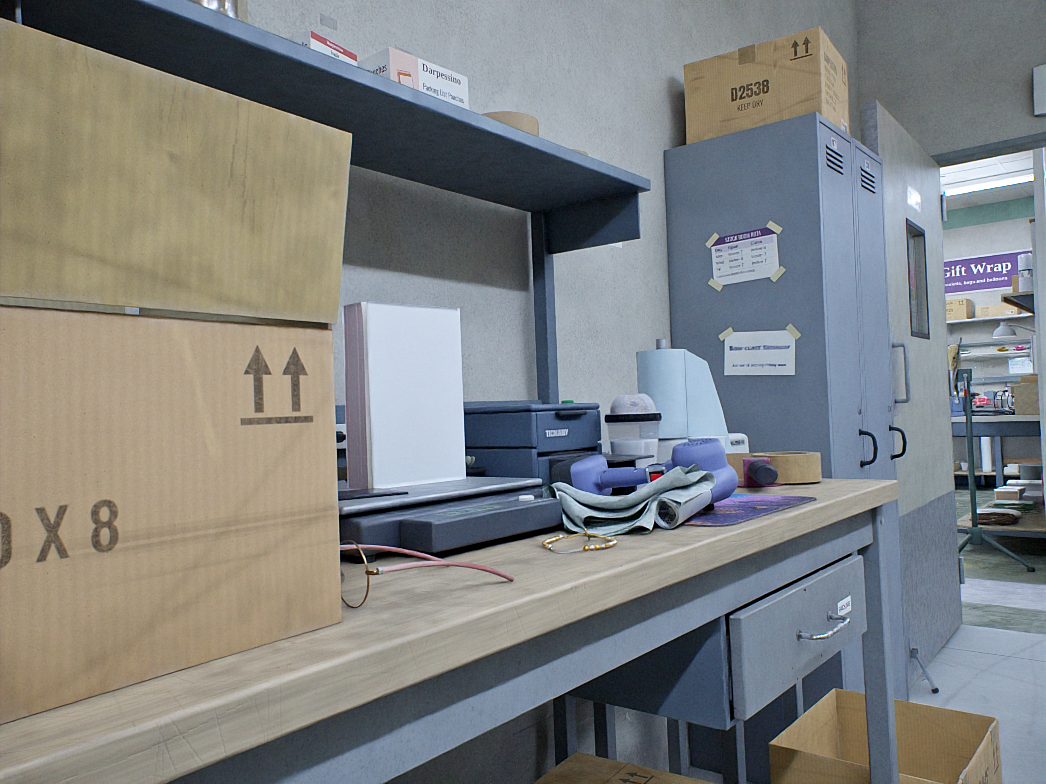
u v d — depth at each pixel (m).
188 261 0.509
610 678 1.099
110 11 0.936
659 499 0.994
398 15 1.667
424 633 0.572
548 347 1.909
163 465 0.502
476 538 0.885
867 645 1.473
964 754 1.852
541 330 1.918
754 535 1.004
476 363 1.803
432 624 0.588
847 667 2.221
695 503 1.018
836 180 2.326
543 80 2.040
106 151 0.463
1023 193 9.304
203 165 0.509
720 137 2.386
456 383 1.122
